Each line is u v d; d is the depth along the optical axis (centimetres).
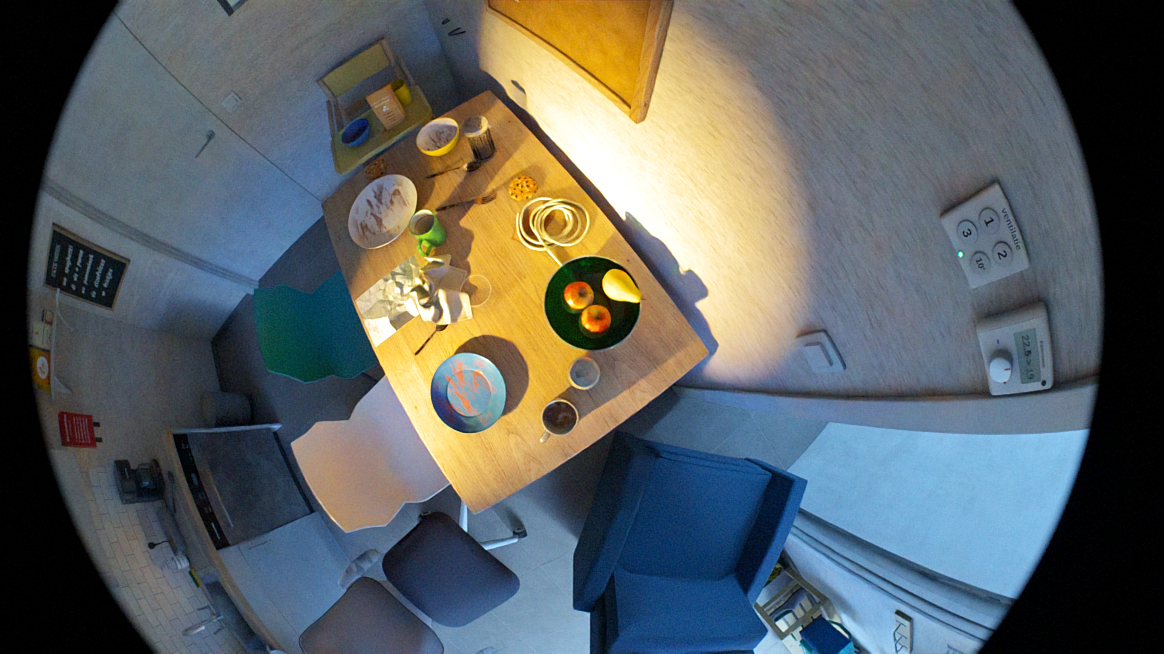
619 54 41.2
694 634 58.1
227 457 91.4
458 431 73.4
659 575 94.1
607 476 116.4
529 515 136.2
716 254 58.1
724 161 41.1
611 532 88.3
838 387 42.1
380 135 96.2
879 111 16.2
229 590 42.3
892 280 24.5
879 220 23.0
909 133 14.5
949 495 37.8
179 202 78.4
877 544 52.2
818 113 22.9
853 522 70.3
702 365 98.9
